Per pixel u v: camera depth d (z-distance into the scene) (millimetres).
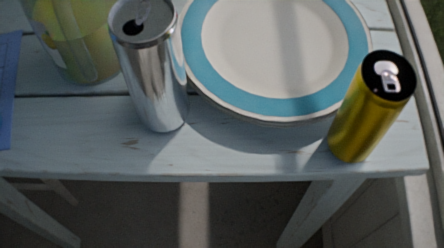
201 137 440
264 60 464
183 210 1153
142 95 371
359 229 819
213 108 457
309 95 430
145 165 425
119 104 459
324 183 590
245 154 431
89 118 451
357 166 424
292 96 431
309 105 422
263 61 463
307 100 426
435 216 514
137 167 424
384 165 424
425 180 540
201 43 462
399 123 448
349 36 468
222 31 483
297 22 491
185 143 437
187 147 435
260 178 429
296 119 413
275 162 427
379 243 699
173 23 316
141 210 1151
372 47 457
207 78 437
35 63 488
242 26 487
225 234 1120
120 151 432
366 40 463
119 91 468
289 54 468
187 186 1187
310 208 682
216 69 447
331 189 573
